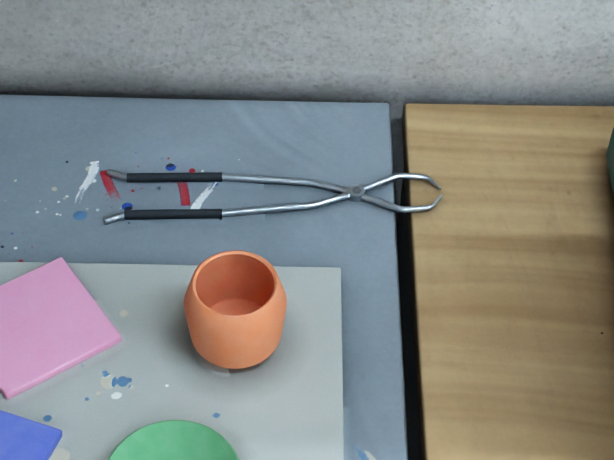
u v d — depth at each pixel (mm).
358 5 1276
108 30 1299
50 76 1341
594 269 1208
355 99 1361
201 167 1278
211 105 1333
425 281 1195
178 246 1214
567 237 1232
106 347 1118
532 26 1294
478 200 1259
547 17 1286
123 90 1354
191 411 1083
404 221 1396
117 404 1086
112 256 1205
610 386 1127
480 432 1095
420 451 1194
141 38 1306
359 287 1189
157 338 1129
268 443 1065
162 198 1252
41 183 1260
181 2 1274
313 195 1259
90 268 1176
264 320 1064
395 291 1187
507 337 1157
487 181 1275
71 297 1145
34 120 1314
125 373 1106
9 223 1227
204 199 1251
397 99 1361
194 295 1066
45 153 1285
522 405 1113
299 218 1240
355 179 1273
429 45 1311
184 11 1282
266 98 1361
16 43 1311
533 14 1284
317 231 1230
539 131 1320
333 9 1279
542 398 1118
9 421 1064
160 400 1089
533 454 1083
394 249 1218
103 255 1206
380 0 1272
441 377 1128
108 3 1276
